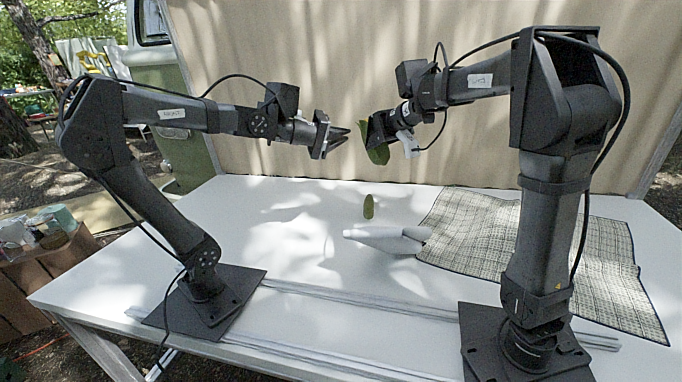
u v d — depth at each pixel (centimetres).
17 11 638.9
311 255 73.4
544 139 28.8
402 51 84.4
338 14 83.9
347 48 88.4
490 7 74.0
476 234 72.1
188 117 45.1
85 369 125.2
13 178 353.5
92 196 286.3
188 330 53.0
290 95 57.9
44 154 441.3
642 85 73.7
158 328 57.0
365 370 44.8
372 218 86.6
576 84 32.3
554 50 31.9
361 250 73.7
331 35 87.3
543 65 27.5
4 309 133.8
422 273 65.0
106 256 79.4
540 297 35.7
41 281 136.6
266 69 98.5
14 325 138.6
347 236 57.2
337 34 86.7
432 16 77.9
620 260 63.7
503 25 74.6
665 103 74.4
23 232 140.7
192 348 55.8
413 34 81.8
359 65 89.8
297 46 91.4
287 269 69.4
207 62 102.6
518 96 30.3
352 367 45.4
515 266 38.2
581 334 47.8
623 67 73.1
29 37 664.1
